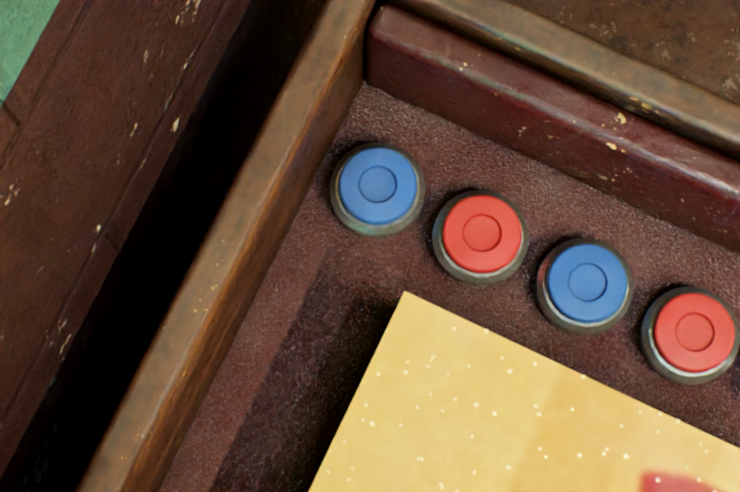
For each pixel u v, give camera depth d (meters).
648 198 0.914
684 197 0.881
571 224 0.947
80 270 0.819
